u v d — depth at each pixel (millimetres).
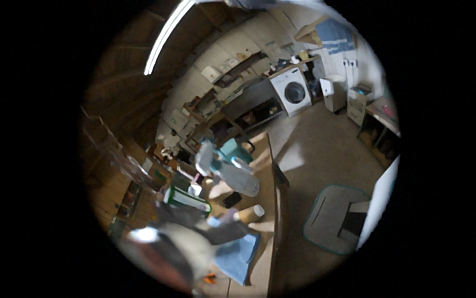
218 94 2004
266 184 305
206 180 581
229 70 1417
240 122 2384
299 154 1003
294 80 1036
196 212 68
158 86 1261
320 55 496
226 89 1903
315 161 767
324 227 175
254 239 147
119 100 337
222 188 435
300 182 766
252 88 1303
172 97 2029
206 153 206
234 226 58
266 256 85
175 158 3350
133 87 532
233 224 59
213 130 2739
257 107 2151
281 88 1200
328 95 676
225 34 878
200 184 578
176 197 259
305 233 239
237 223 59
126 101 545
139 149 1129
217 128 2543
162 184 1349
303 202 581
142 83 689
